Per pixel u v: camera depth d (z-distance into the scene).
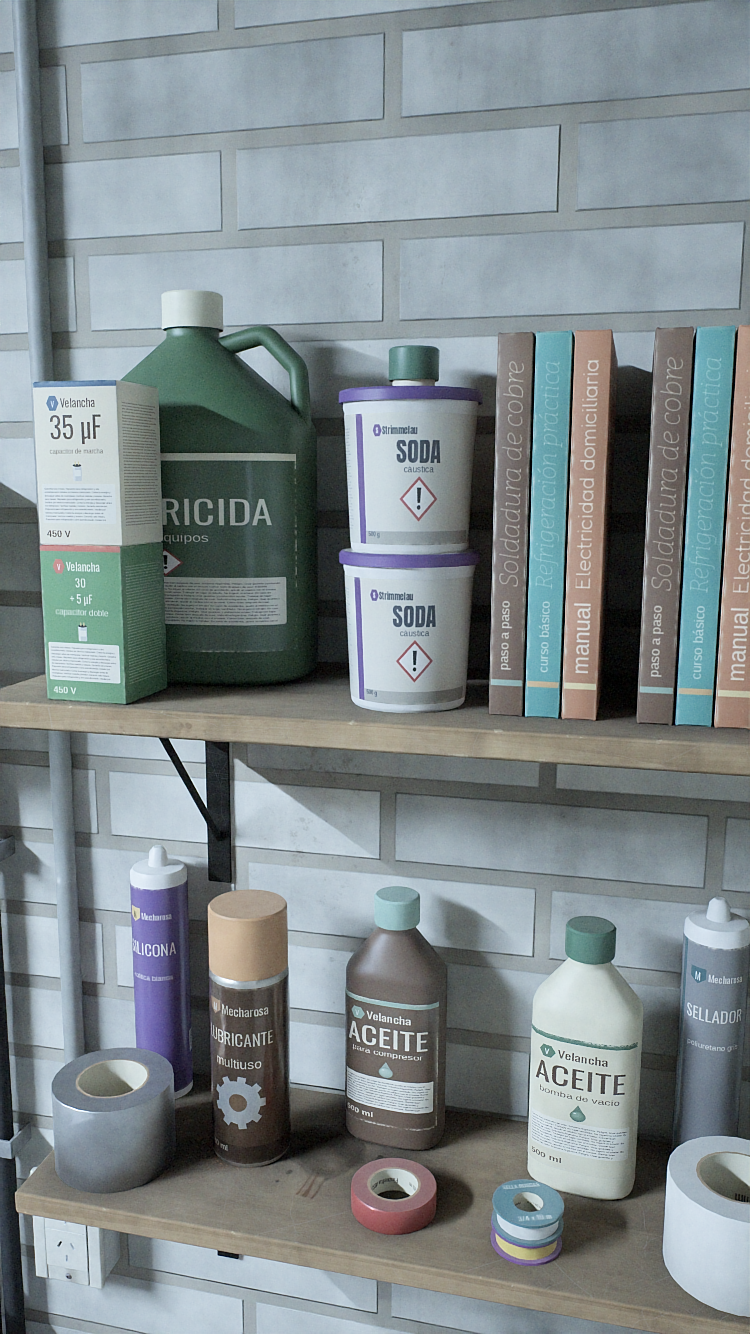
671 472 0.653
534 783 0.891
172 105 0.870
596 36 0.785
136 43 0.868
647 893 0.883
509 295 0.830
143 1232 0.821
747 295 0.789
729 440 0.659
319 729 0.695
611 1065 0.814
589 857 0.890
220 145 0.866
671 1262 0.757
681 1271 0.746
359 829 0.936
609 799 0.878
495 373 0.843
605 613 0.795
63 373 0.933
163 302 0.804
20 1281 1.089
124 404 0.710
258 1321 1.050
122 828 0.995
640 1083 0.912
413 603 0.695
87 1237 1.031
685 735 0.652
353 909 0.951
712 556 0.656
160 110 0.873
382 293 0.854
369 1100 0.899
